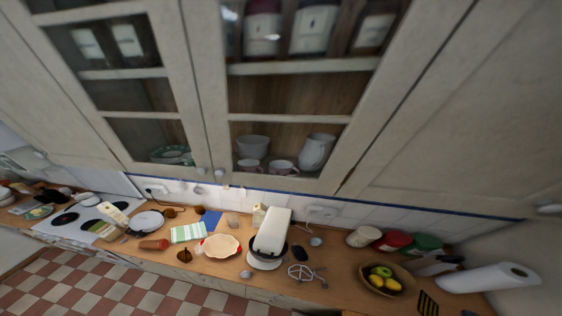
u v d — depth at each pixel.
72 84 0.412
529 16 0.198
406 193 0.434
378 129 0.329
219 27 0.267
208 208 1.252
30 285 1.709
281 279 0.837
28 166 1.115
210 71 0.318
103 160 0.649
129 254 0.982
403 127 0.316
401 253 0.920
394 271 0.814
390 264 0.814
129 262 1.414
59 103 0.471
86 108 0.462
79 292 1.638
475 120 0.286
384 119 0.313
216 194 1.096
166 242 1.007
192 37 0.284
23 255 1.865
